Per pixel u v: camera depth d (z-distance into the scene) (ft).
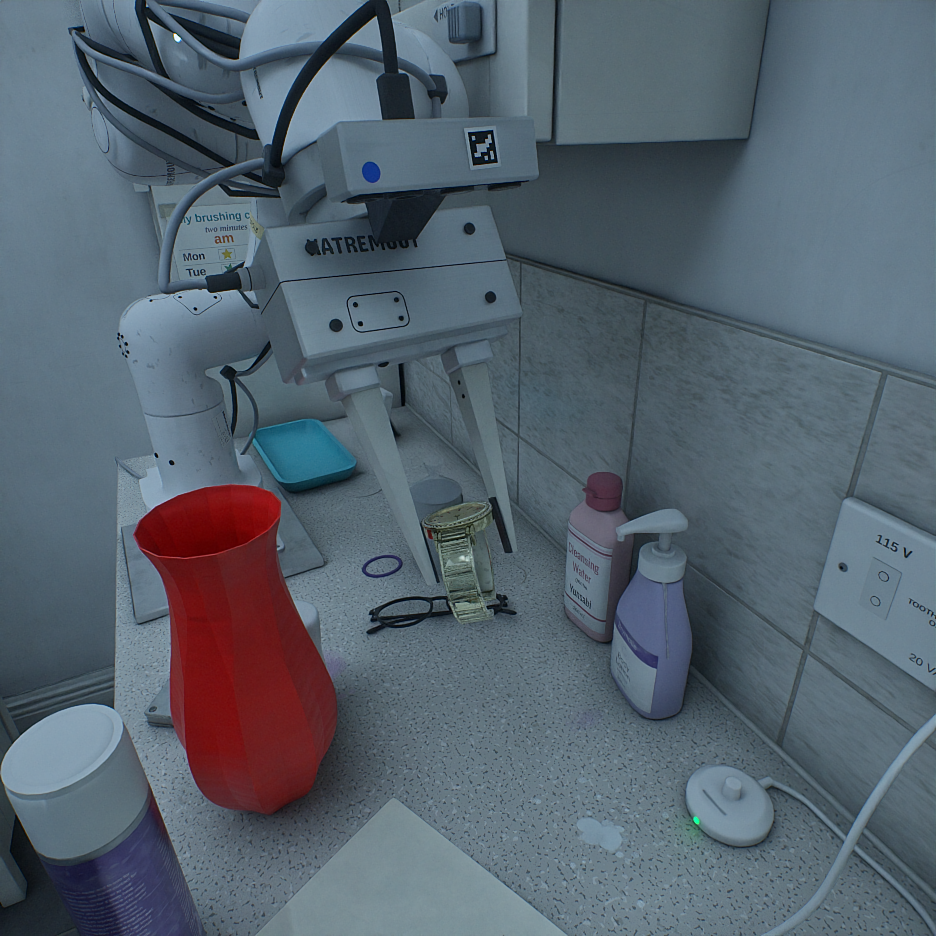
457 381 1.163
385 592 2.236
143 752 1.673
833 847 1.416
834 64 1.173
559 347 2.160
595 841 1.437
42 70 3.603
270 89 1.009
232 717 1.287
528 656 1.950
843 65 1.159
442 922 1.296
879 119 1.124
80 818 0.914
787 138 1.287
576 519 1.911
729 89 1.292
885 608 1.244
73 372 4.272
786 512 1.455
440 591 2.235
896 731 1.323
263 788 1.367
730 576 1.662
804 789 1.541
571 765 1.612
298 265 0.966
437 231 1.081
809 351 1.315
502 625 2.075
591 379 2.032
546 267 2.132
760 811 1.438
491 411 1.161
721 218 1.476
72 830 0.916
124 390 4.450
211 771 1.351
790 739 1.595
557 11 1.102
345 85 0.989
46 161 3.771
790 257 1.338
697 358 1.599
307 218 1.076
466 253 1.102
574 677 1.871
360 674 1.899
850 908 1.305
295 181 1.021
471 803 1.527
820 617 1.433
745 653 1.672
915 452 1.164
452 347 1.148
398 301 1.034
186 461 2.172
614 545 1.821
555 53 1.132
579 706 1.777
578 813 1.499
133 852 0.995
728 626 1.709
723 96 1.293
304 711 1.366
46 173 3.793
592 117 1.191
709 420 1.609
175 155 1.593
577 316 2.026
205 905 1.336
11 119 3.630
